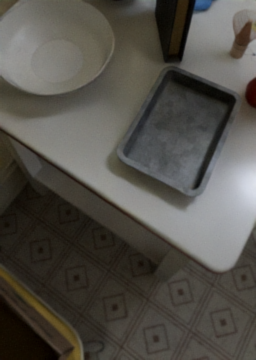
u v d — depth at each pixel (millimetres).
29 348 829
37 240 1370
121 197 659
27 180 1470
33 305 871
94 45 803
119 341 1218
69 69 786
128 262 1336
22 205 1433
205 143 709
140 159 692
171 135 717
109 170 683
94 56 791
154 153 698
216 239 625
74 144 708
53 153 699
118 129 724
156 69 795
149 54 814
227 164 691
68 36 824
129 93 765
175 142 710
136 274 1316
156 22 855
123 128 725
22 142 717
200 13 874
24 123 729
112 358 1195
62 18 828
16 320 855
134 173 681
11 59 779
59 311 1258
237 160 695
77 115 739
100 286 1297
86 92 765
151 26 854
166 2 724
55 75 778
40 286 1295
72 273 1316
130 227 1188
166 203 654
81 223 1401
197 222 639
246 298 1282
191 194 628
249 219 642
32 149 712
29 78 766
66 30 827
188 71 793
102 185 669
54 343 677
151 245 1162
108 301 1274
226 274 1319
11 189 1400
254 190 667
